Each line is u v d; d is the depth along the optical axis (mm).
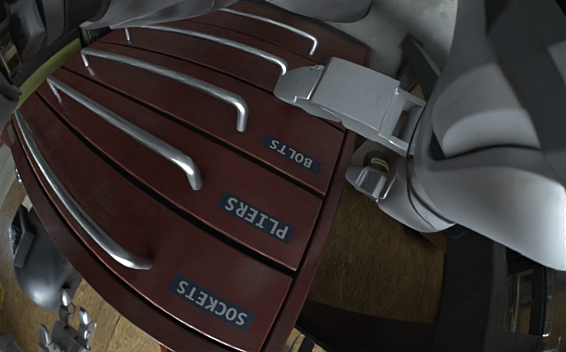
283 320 140
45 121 137
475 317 66
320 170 210
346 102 73
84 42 258
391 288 695
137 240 134
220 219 162
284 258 162
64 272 213
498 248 81
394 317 640
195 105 207
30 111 129
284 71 235
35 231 166
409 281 729
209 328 122
